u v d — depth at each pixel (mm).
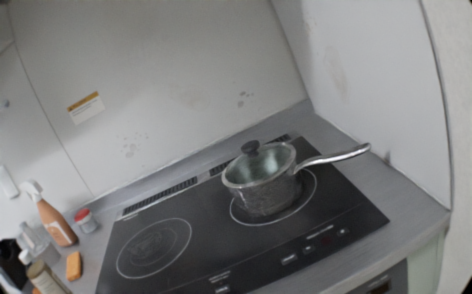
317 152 790
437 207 456
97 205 1016
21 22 798
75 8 825
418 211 474
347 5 501
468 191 364
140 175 1019
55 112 913
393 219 490
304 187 684
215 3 887
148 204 919
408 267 477
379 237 472
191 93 961
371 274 437
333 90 772
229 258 580
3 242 840
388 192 554
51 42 843
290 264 504
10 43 811
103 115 941
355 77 615
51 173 971
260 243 583
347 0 491
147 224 820
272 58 962
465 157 353
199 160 1018
